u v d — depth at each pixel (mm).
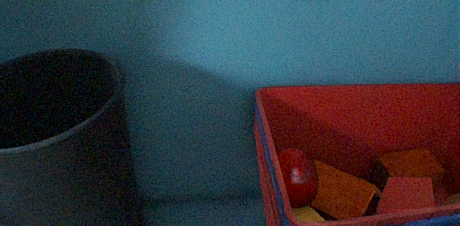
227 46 578
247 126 669
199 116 648
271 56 594
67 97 558
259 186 759
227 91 624
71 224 419
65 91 553
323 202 582
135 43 561
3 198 374
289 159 550
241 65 599
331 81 629
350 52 600
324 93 627
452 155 678
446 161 695
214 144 686
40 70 524
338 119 652
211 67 596
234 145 691
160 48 570
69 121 582
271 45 583
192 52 579
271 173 484
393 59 613
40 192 375
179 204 756
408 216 395
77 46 554
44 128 572
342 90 627
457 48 608
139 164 700
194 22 551
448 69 633
